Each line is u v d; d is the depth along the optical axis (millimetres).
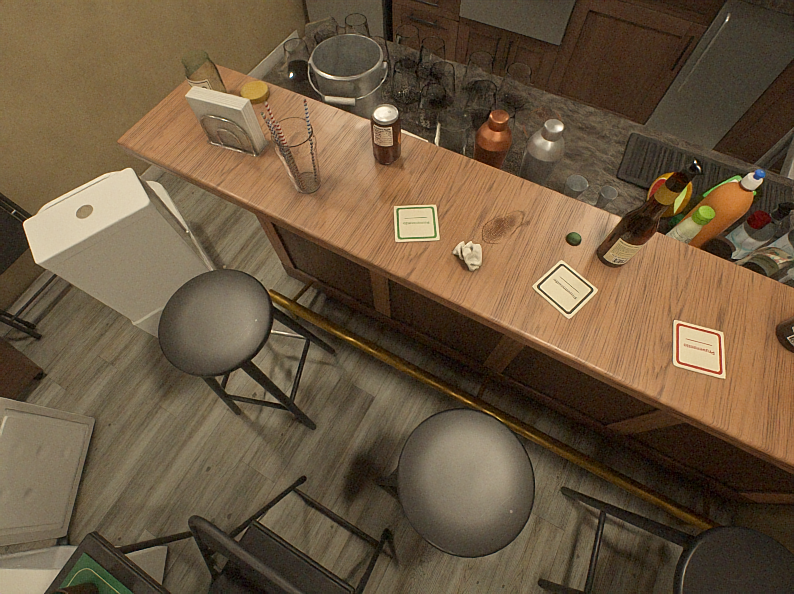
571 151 1122
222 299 1121
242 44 2435
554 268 781
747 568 812
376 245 816
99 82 1807
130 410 1737
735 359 695
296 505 1562
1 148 1579
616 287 762
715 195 801
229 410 1729
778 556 817
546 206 849
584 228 822
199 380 1790
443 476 911
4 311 1748
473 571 1452
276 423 1701
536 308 747
